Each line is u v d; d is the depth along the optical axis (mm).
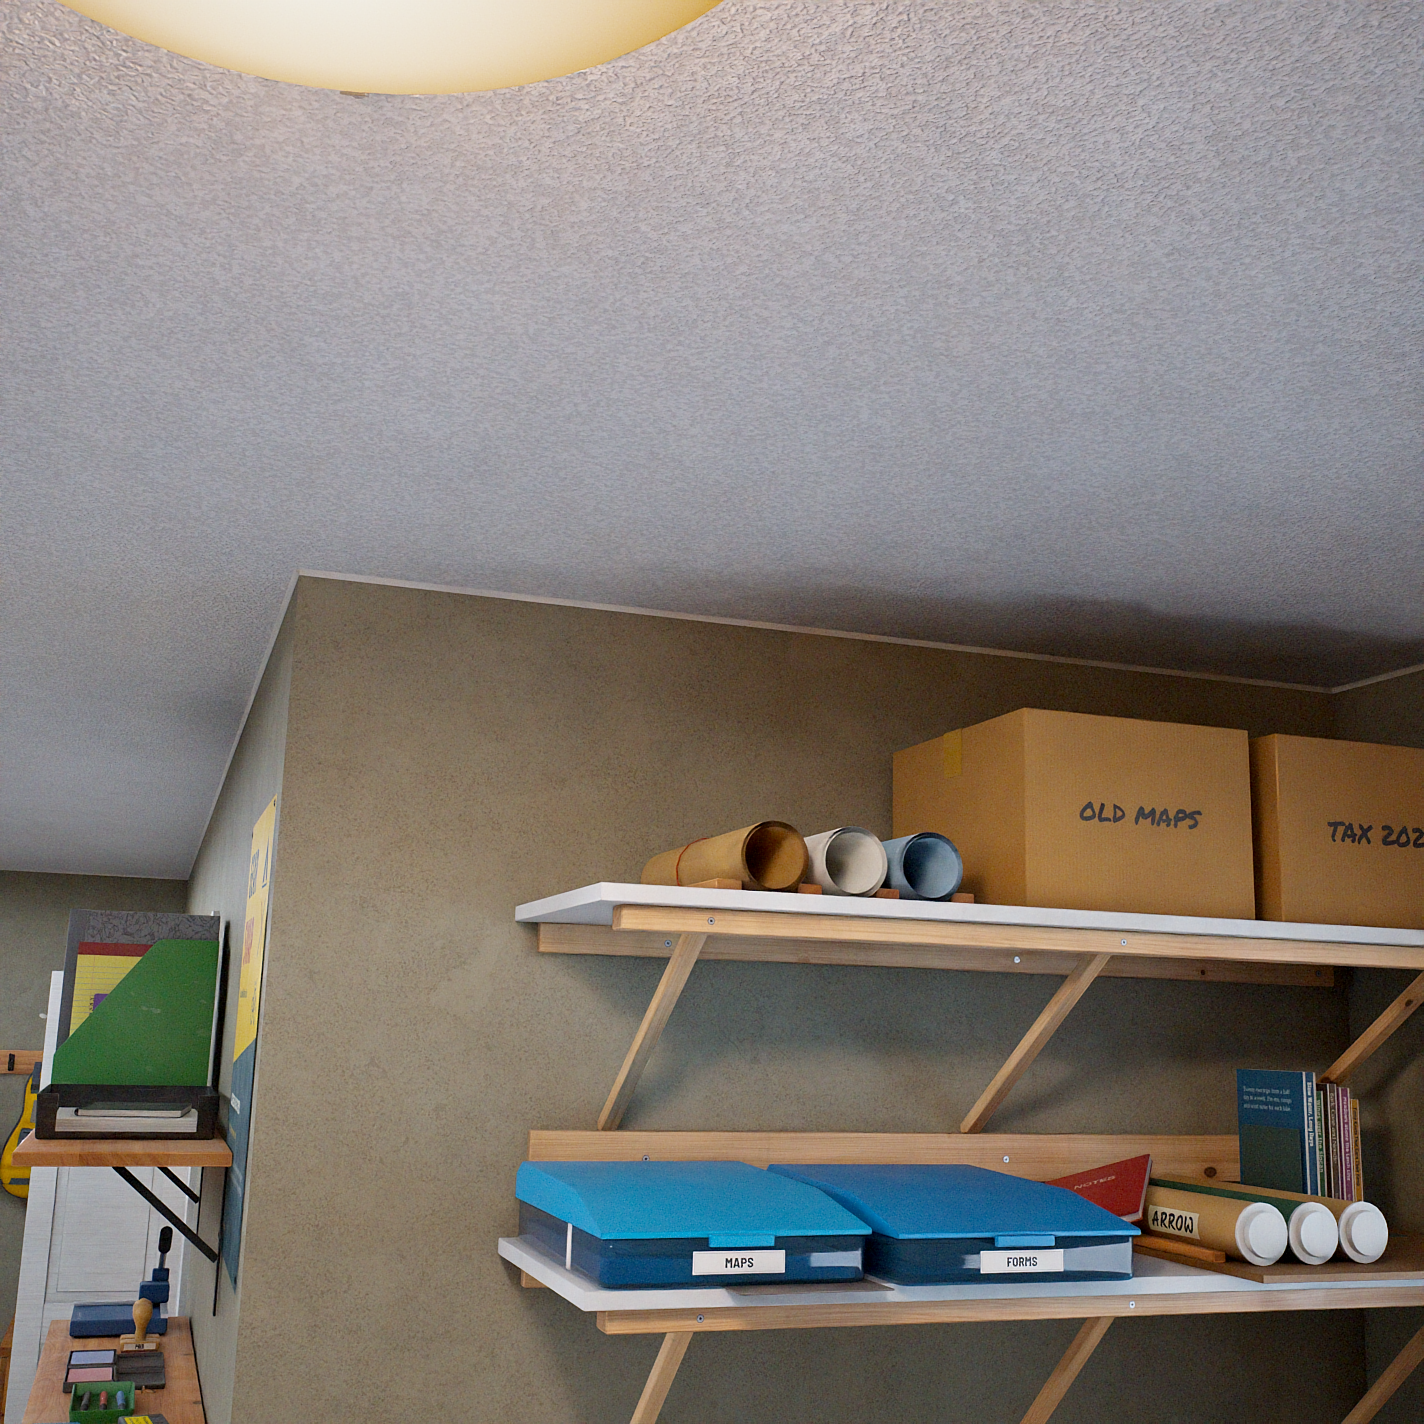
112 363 1400
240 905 2628
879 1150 2125
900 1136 2138
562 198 1098
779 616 2188
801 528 1803
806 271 1194
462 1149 1966
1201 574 1936
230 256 1196
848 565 1940
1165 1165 2263
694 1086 2077
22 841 5391
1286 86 947
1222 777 1977
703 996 2102
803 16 894
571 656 2125
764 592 2071
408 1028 1970
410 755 2031
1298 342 1290
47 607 2253
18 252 1199
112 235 1169
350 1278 1897
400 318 1293
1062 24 895
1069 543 1830
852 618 2188
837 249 1159
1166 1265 1883
